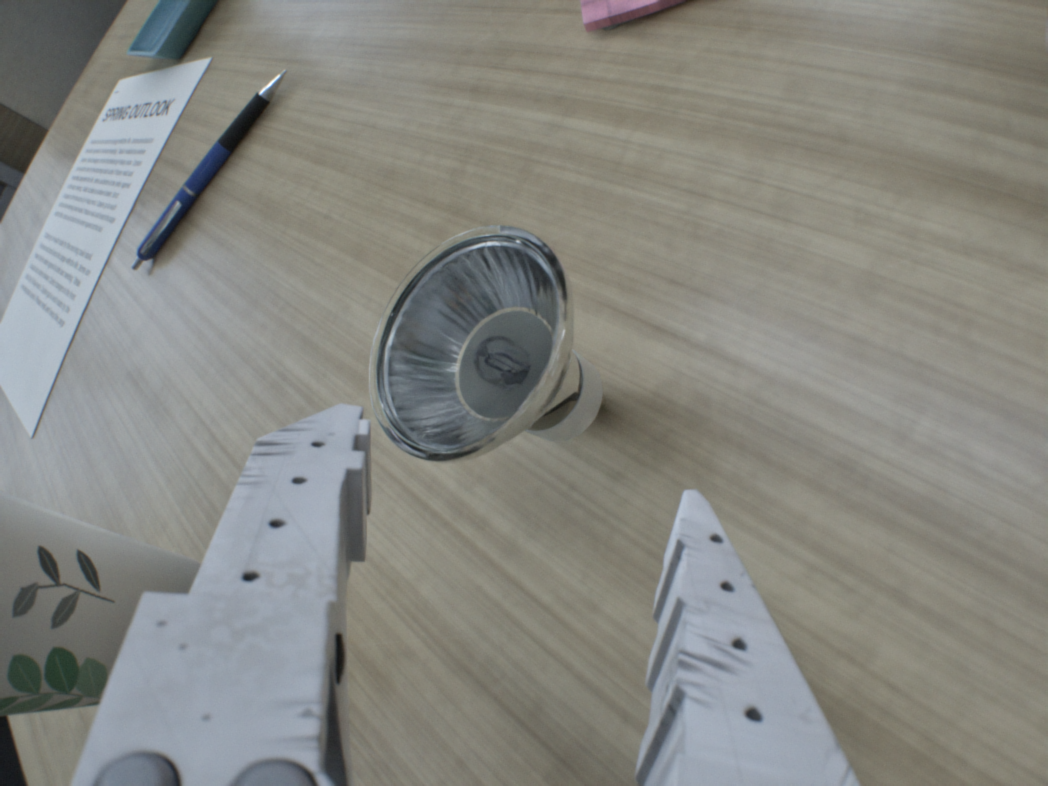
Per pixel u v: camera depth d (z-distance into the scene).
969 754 0.105
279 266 0.275
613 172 0.191
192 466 0.267
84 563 0.191
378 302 0.231
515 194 0.210
